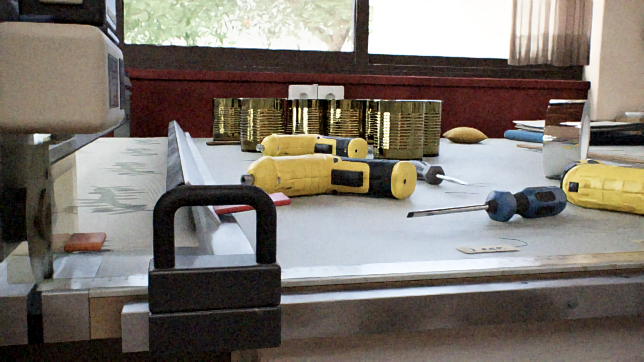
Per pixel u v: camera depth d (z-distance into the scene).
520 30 2.106
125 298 0.378
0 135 0.344
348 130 1.486
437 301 0.399
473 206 0.595
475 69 2.172
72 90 0.327
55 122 0.328
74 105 0.329
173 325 0.352
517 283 0.424
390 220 0.611
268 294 0.362
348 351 0.433
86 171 0.966
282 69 2.017
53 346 0.434
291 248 0.488
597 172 0.683
